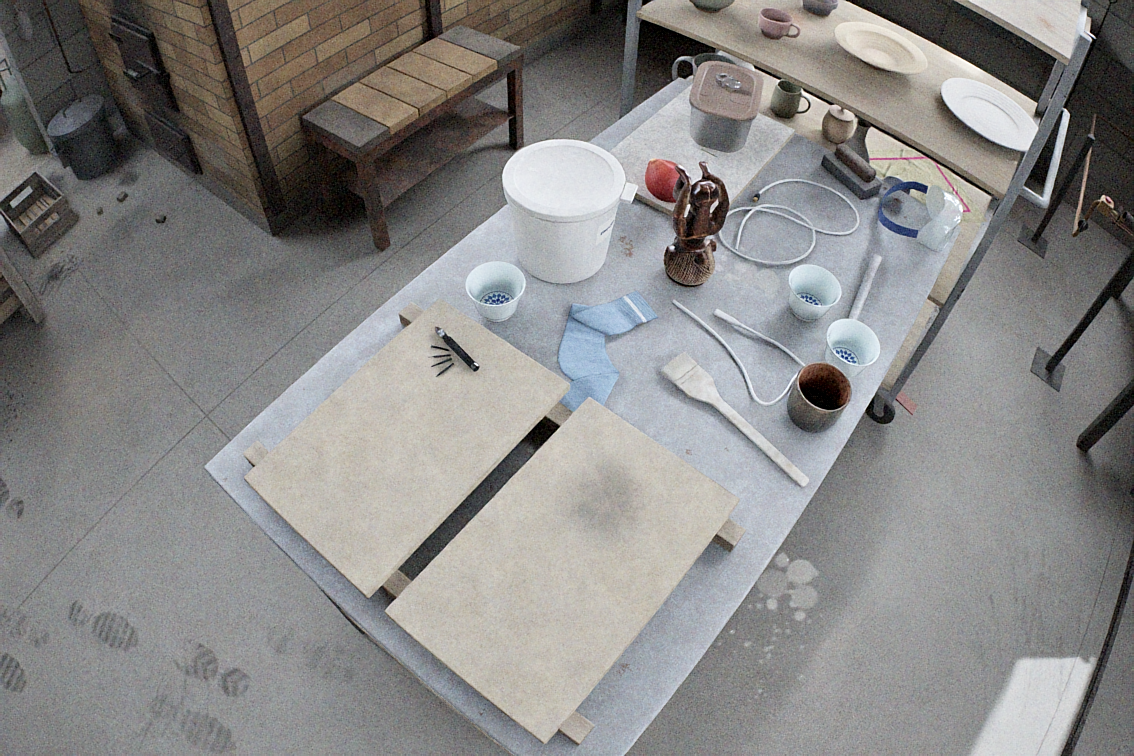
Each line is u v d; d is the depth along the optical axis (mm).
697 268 1148
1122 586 1716
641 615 857
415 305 1129
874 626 1716
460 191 2552
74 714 1526
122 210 2560
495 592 872
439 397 1021
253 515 962
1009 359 2187
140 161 2732
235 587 1763
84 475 1922
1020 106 1490
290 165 2307
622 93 1823
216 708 1583
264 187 2249
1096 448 1993
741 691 1640
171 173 2670
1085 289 2392
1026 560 1793
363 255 2384
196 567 1787
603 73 2988
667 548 904
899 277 1214
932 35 2647
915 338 1992
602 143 1387
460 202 2520
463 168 2622
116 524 1842
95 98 2528
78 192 2647
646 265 1211
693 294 1178
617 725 820
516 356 1059
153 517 1860
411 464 965
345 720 1592
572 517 927
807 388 1056
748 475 1003
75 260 2417
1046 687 1578
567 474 959
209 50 1774
